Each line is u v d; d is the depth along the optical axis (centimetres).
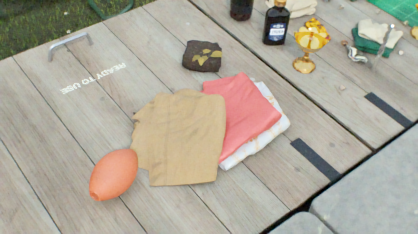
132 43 133.8
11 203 98.5
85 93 120.2
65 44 132.0
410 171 105.7
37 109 115.8
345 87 126.0
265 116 110.7
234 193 103.0
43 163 105.5
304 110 120.3
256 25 142.2
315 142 113.6
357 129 117.0
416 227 96.4
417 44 140.2
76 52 130.1
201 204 100.7
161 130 109.9
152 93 121.4
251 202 101.7
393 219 97.4
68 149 108.4
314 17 146.3
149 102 116.9
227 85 119.8
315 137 114.6
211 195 102.3
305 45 127.7
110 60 128.7
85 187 102.0
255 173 106.7
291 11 146.5
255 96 115.5
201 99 111.4
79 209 98.4
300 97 123.2
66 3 284.1
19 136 110.1
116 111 116.7
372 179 103.7
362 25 139.1
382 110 121.5
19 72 123.8
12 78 122.3
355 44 136.6
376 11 149.0
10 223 95.5
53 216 97.1
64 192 100.9
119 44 133.2
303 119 118.2
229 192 103.1
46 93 119.5
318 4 150.9
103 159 97.9
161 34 137.1
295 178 106.4
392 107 122.3
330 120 118.5
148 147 107.5
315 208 98.3
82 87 121.5
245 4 137.9
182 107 113.8
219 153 104.9
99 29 137.1
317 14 147.4
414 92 126.7
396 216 97.9
